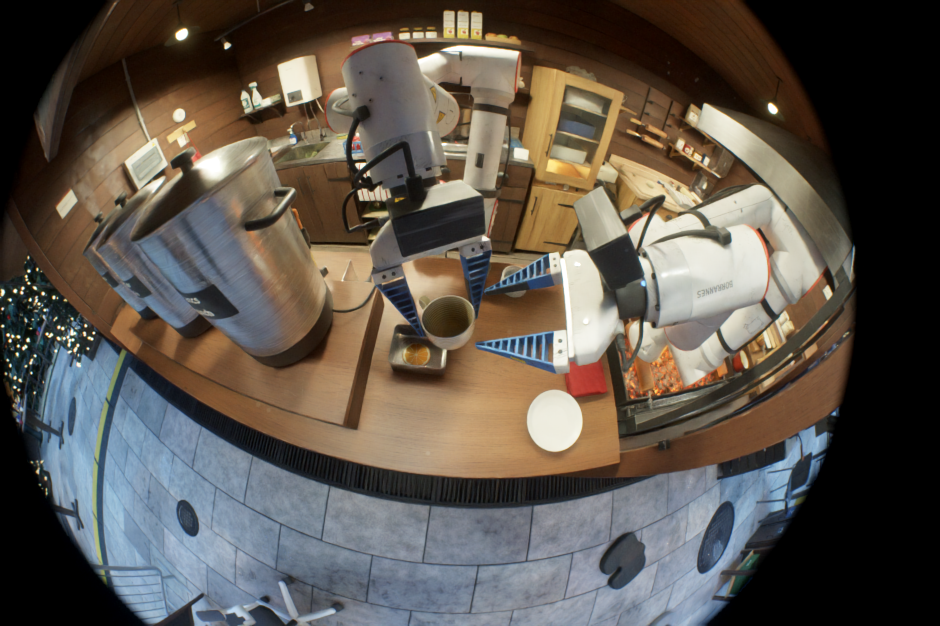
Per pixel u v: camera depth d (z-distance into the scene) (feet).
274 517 2.964
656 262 0.471
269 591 1.708
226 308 0.955
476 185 1.998
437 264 2.593
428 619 1.751
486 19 3.266
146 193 0.881
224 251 0.794
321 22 3.348
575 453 1.415
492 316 2.196
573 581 1.910
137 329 1.709
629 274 0.442
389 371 1.912
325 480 3.623
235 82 4.133
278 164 5.236
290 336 1.365
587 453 1.396
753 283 0.246
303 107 5.430
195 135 3.637
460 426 1.637
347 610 1.788
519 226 6.370
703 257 0.368
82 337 3.476
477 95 1.547
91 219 1.387
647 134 4.379
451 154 4.781
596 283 0.648
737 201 0.496
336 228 6.841
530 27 3.195
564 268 0.805
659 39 1.894
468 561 2.636
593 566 2.022
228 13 1.835
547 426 1.562
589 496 3.113
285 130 6.006
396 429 1.634
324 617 1.554
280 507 3.133
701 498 1.925
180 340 1.670
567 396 1.652
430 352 1.993
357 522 3.147
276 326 1.239
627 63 3.014
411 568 2.575
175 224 0.570
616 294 0.569
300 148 6.035
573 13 2.499
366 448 1.542
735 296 0.300
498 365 1.915
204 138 3.975
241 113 4.948
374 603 1.987
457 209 0.526
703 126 0.721
